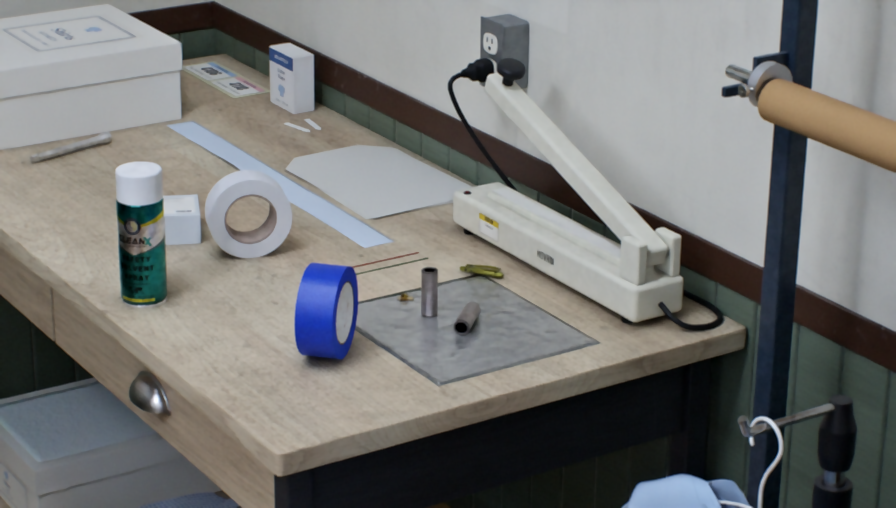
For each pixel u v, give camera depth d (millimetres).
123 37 3501
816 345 2626
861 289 2541
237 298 2803
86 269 2894
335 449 2420
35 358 3942
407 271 2900
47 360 3956
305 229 3048
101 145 3393
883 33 2424
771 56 2345
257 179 2903
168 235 2977
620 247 2803
